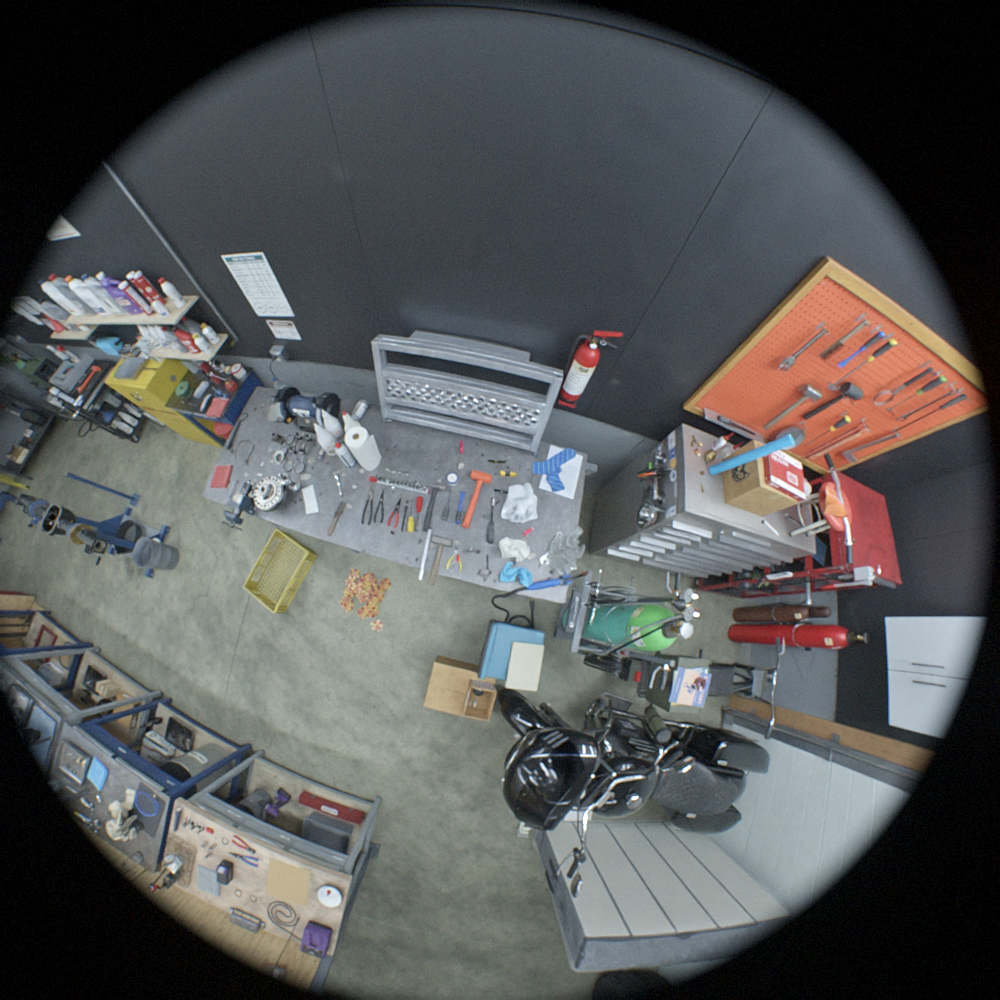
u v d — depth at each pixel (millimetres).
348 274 1131
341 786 1847
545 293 1082
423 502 1697
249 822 1142
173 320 1190
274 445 1749
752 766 1423
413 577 2441
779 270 649
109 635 1953
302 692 2072
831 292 608
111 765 1010
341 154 638
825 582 1664
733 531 1305
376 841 1708
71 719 1105
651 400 1482
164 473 2540
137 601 2103
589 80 403
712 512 1264
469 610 2391
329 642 2226
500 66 409
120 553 2085
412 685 2179
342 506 1647
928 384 636
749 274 708
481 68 417
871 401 851
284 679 2088
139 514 2373
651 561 2177
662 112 421
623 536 1870
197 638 2090
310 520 1623
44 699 1058
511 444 1754
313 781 1833
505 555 1586
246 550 2387
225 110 486
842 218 446
